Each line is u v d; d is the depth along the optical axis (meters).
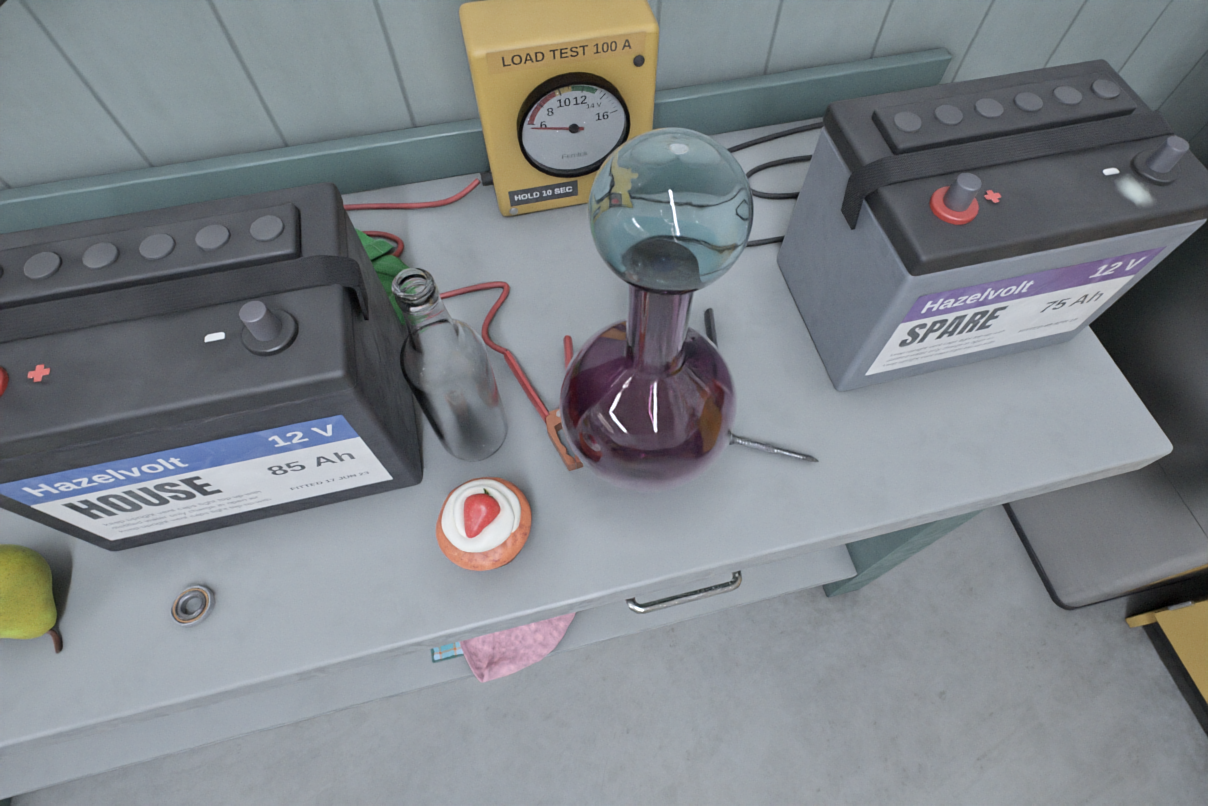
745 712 1.151
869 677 1.181
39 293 0.419
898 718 1.150
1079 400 0.631
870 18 0.737
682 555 0.555
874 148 0.507
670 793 1.092
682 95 0.741
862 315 0.551
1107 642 1.215
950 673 1.186
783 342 0.658
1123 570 1.076
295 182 0.711
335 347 0.414
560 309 0.672
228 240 0.440
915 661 1.195
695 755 1.118
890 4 0.728
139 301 0.421
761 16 0.703
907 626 1.223
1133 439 0.613
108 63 0.587
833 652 1.200
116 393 0.396
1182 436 0.932
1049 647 1.210
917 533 0.879
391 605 0.532
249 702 0.984
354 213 0.729
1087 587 1.159
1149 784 1.108
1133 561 1.053
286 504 0.545
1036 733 1.142
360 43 0.625
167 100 0.628
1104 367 0.650
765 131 0.802
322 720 1.135
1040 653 1.204
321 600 0.533
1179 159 0.507
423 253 0.704
